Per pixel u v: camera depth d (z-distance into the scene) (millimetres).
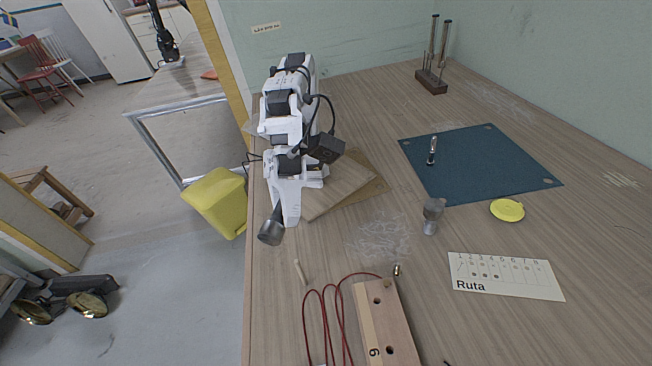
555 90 626
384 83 898
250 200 569
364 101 824
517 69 715
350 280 406
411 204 498
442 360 317
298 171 334
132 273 1545
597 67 531
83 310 1361
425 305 364
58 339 1317
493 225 440
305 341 351
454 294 369
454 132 638
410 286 386
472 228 442
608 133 539
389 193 526
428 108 740
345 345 341
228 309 1306
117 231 1818
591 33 528
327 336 353
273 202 366
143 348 1228
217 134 2622
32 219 1447
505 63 749
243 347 358
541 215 441
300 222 504
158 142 2673
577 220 426
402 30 1057
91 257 1679
